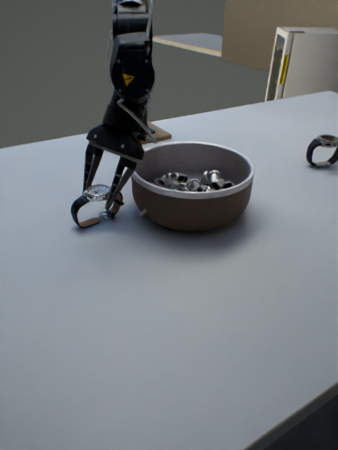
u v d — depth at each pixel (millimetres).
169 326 414
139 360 375
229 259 517
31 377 358
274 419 325
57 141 906
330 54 2519
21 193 676
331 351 387
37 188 694
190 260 515
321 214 623
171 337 401
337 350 388
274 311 435
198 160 692
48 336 400
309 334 406
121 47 457
